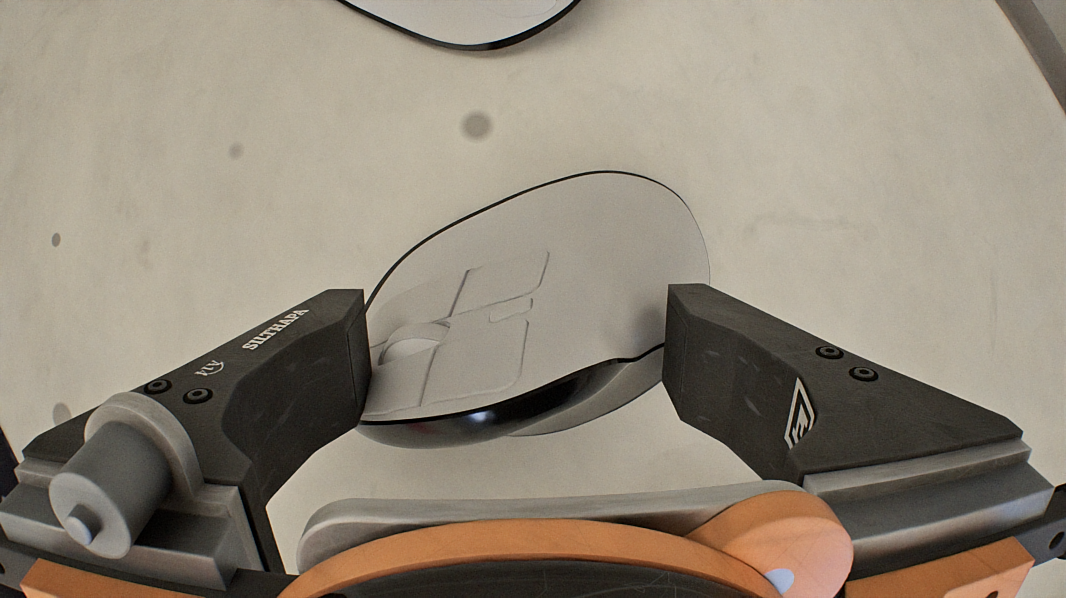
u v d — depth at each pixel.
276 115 0.190
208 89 0.190
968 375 0.195
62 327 0.183
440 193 0.191
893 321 0.195
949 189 0.198
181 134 0.189
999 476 0.072
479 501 0.053
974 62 0.202
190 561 0.059
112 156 0.187
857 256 0.196
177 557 0.059
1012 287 0.198
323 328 0.120
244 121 0.190
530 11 0.176
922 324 0.196
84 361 0.183
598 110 0.194
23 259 0.183
